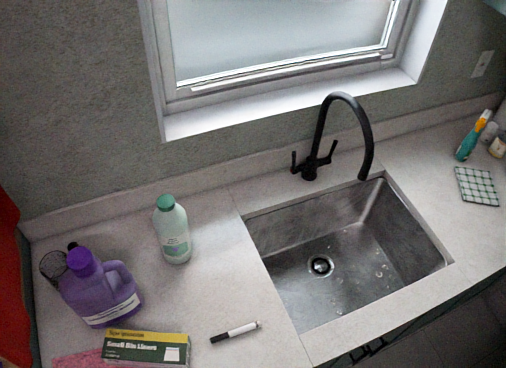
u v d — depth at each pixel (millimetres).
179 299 972
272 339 908
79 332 903
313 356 880
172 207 868
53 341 884
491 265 1033
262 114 1076
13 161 848
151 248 1067
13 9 597
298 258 1387
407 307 958
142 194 1100
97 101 825
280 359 876
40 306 942
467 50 1170
